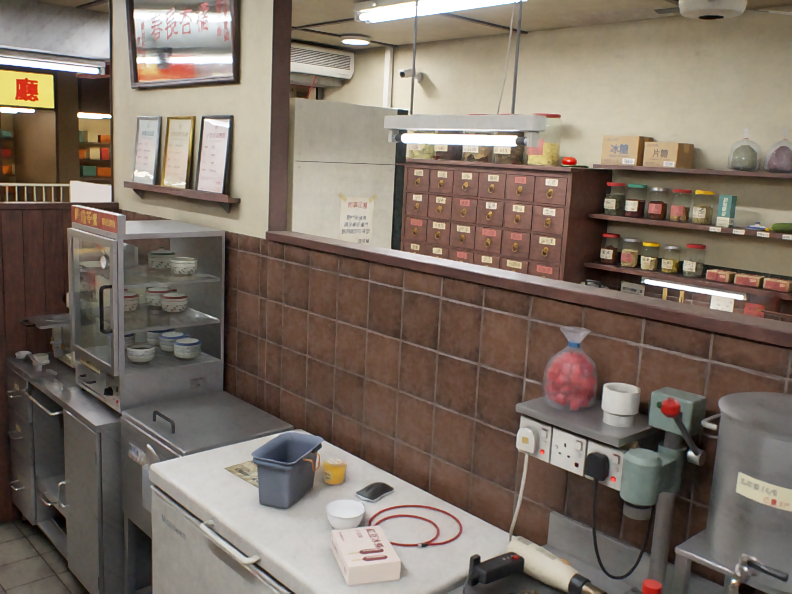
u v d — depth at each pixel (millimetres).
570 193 4214
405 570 1747
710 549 1331
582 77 4558
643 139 4151
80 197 6433
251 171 2807
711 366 1572
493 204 4624
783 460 1197
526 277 1959
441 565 1776
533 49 4803
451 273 2081
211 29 2901
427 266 2147
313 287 2578
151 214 3454
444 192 4918
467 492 2119
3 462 3544
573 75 4603
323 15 4612
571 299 1799
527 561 1720
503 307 1971
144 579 2930
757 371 1505
